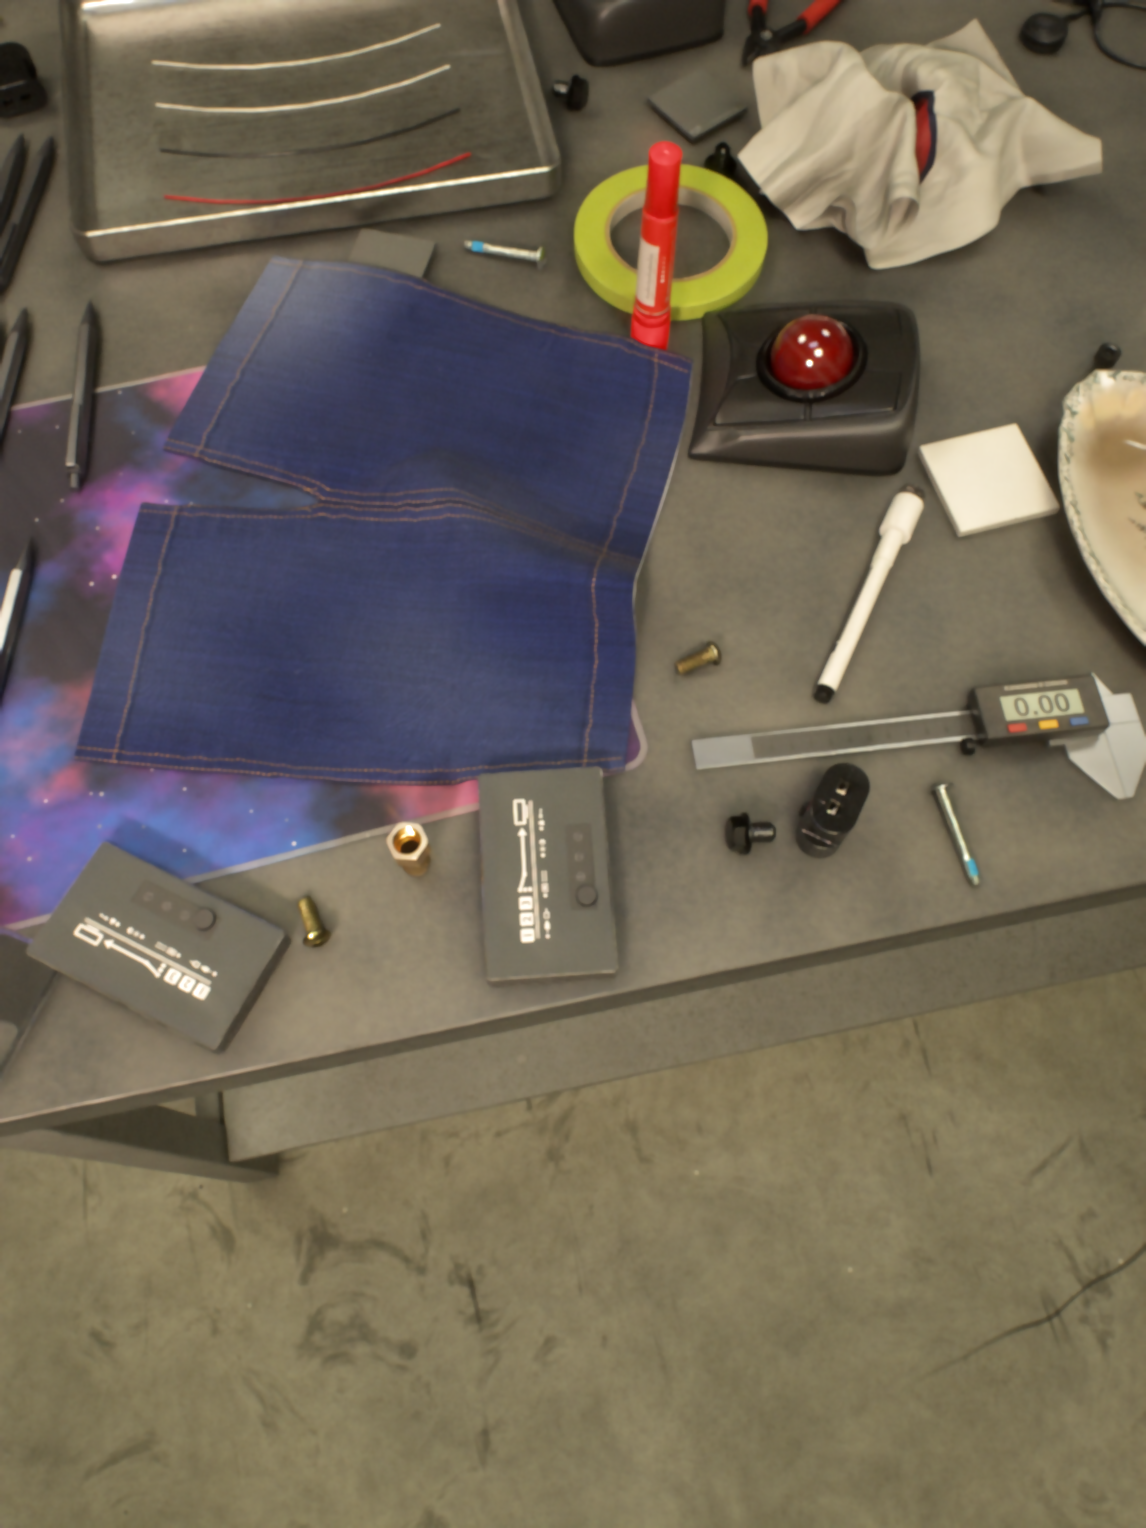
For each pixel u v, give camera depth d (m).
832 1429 1.196
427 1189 1.284
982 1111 1.322
